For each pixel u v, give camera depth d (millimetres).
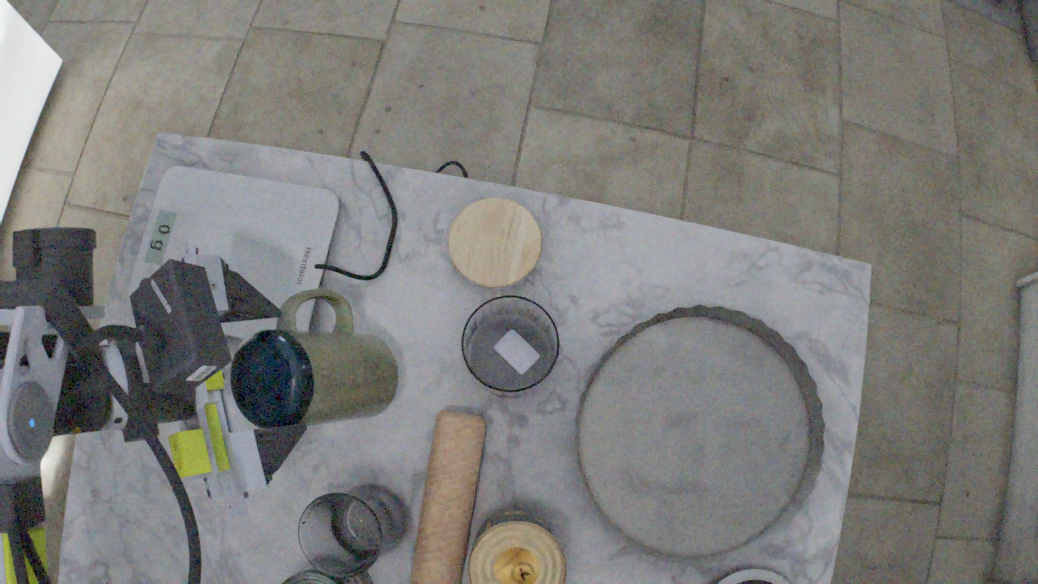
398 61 1780
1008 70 1869
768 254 737
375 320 710
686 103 1776
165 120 1732
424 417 690
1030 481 1450
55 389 330
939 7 1907
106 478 662
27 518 284
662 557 649
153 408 419
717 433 693
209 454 439
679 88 1785
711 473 684
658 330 714
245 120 1734
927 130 1794
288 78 1763
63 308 340
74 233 373
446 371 701
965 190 1759
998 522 1550
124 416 403
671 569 663
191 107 1741
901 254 1707
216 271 488
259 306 524
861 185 1745
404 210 736
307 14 1810
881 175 1755
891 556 1531
